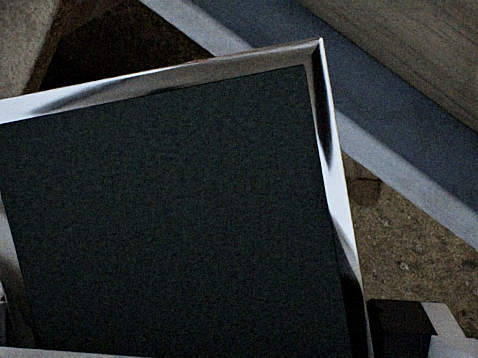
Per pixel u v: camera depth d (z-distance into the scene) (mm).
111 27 1492
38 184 124
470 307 1463
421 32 467
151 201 126
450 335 145
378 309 155
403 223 1437
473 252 1410
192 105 124
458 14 454
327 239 130
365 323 134
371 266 1507
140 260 128
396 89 470
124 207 126
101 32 1506
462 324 1487
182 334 131
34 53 956
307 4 487
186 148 125
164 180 126
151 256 128
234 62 123
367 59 479
